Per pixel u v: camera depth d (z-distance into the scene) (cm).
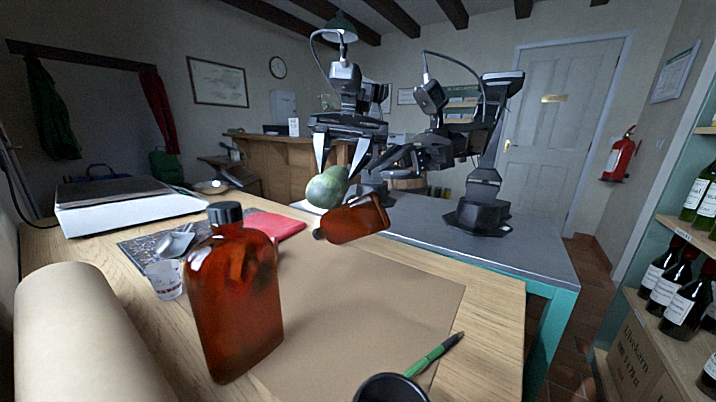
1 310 29.3
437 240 65.7
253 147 243.5
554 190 270.1
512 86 54.6
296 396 26.2
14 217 68.2
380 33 333.4
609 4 211.9
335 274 48.4
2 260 38.5
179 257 52.3
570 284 48.3
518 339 34.4
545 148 265.0
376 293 43.2
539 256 58.8
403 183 156.4
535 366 56.5
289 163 216.5
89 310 24.9
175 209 72.1
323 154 41.1
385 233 70.2
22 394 18.1
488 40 269.9
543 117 259.7
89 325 22.9
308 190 31.9
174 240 57.7
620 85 220.5
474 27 274.2
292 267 50.3
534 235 70.9
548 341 53.4
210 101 284.5
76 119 203.7
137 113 235.0
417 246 65.8
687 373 66.8
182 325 34.9
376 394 23.1
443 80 307.6
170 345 31.7
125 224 63.8
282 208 86.2
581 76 234.4
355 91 38.5
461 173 323.9
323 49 402.0
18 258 50.9
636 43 208.6
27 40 175.8
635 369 90.3
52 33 184.2
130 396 17.3
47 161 195.4
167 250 53.4
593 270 208.4
